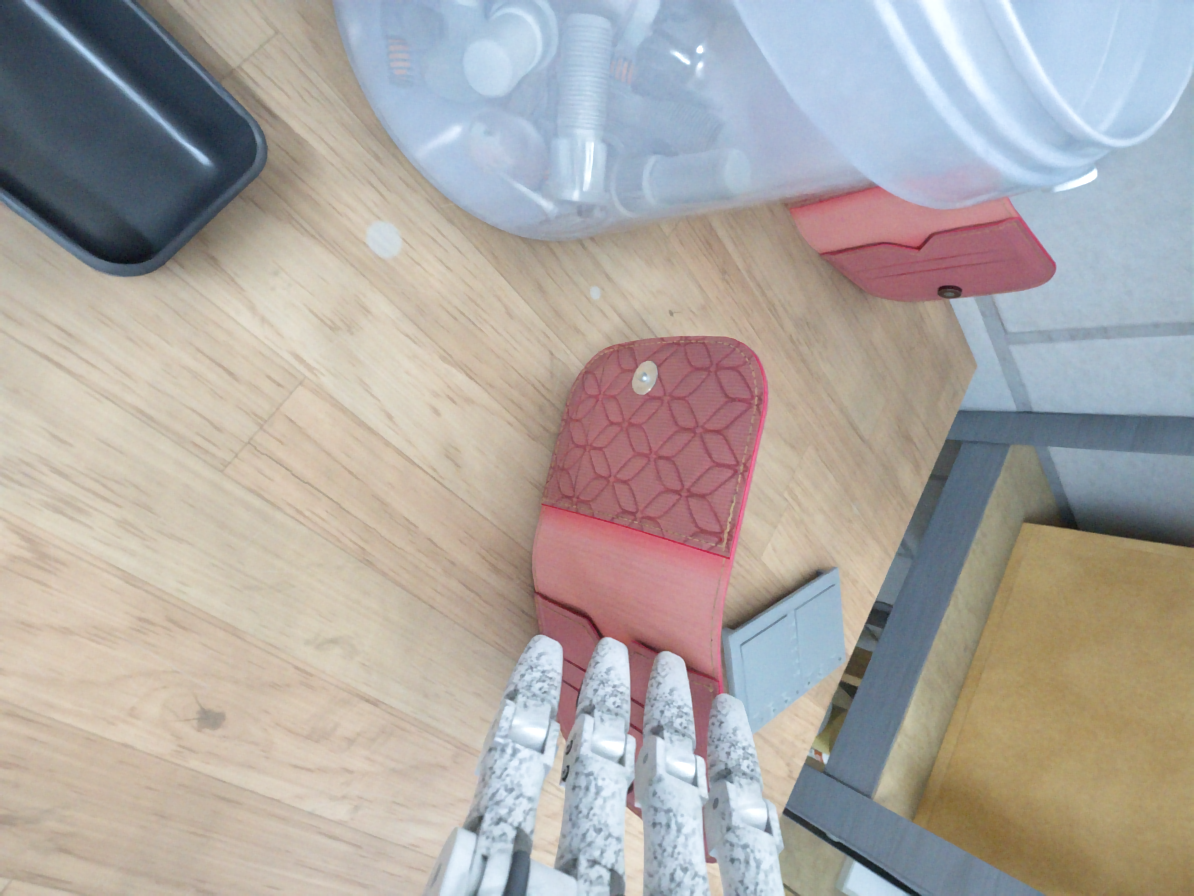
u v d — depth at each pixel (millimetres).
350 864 248
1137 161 367
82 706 193
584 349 297
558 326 287
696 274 337
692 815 144
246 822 224
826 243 387
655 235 318
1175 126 344
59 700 190
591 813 131
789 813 1050
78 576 190
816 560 426
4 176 171
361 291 233
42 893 191
